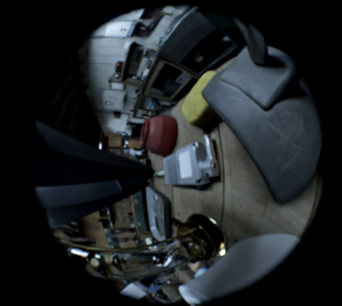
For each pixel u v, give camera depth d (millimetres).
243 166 100
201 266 107
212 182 143
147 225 1545
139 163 73
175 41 454
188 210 187
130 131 3302
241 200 95
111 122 3026
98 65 682
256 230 60
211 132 152
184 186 208
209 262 96
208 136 137
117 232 1280
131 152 4711
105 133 3913
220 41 504
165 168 221
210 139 138
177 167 175
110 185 52
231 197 109
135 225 1332
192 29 275
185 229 127
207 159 131
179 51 602
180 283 132
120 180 61
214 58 700
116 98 1644
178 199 226
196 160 133
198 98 124
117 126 3460
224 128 129
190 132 202
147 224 1587
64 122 735
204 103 115
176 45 512
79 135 1442
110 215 1253
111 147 4421
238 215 92
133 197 1327
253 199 80
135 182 70
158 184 353
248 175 93
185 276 132
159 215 330
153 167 417
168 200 255
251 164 91
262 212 64
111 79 1044
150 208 393
